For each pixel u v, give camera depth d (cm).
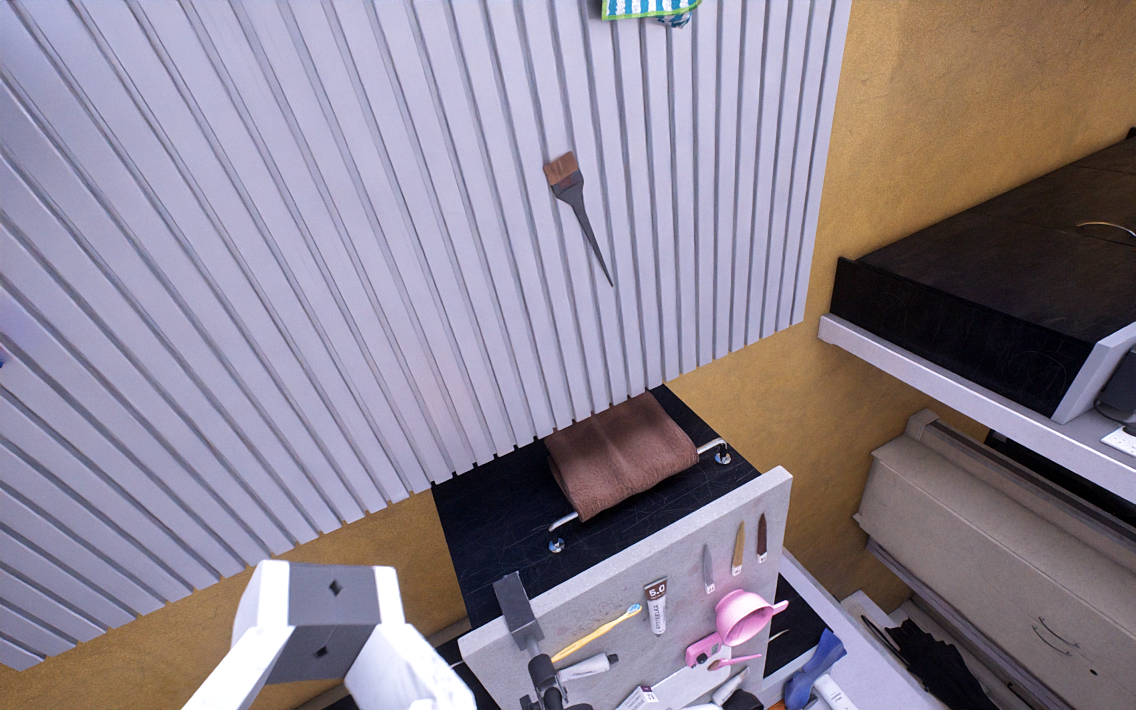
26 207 44.5
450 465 81.7
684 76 62.8
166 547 67.1
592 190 65.7
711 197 74.0
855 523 358.7
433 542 189.7
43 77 41.0
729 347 94.2
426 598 205.2
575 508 90.3
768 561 103.9
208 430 61.2
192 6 42.3
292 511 72.3
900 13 153.6
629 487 92.2
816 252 193.8
